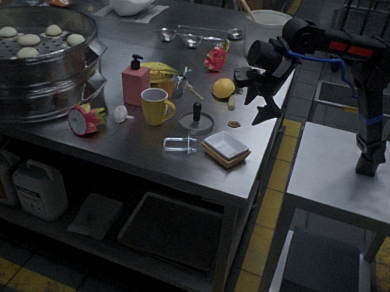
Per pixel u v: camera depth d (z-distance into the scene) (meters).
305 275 1.415
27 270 1.646
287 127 2.694
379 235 1.504
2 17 1.434
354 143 1.287
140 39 1.840
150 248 1.457
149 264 1.454
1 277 1.612
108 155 1.090
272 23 1.734
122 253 1.489
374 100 0.962
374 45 0.859
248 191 0.997
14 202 1.651
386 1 3.107
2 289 1.567
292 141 2.554
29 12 1.465
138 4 1.974
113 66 1.577
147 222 1.566
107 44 1.767
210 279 1.414
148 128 1.214
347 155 1.228
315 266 1.450
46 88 1.145
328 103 2.033
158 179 1.062
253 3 3.648
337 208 1.033
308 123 1.377
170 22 2.067
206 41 1.863
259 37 1.603
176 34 1.900
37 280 1.609
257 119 0.936
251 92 0.991
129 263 1.454
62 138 1.146
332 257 1.489
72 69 1.181
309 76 3.405
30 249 1.736
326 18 4.849
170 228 1.548
